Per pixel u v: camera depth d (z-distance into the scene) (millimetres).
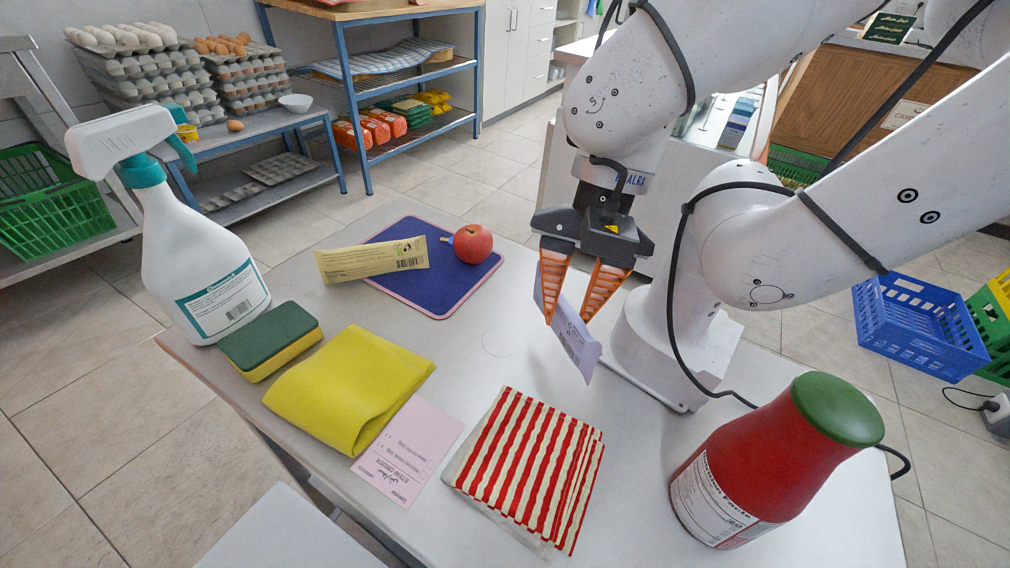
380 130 2120
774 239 247
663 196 1422
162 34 1342
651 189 1431
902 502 1126
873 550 371
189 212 404
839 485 415
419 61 2212
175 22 1548
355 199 2077
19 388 1142
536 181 2421
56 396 1134
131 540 898
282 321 474
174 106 368
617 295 612
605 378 492
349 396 422
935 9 254
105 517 927
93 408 1118
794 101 2532
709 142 1391
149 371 1220
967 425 1347
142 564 868
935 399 1420
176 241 397
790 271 249
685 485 360
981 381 1506
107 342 1284
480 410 443
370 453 395
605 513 374
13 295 1394
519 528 351
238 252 459
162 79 1381
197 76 1462
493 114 2917
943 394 1437
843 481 419
